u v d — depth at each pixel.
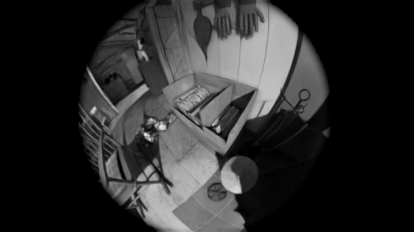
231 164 0.440
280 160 0.515
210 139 0.567
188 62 0.819
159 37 0.958
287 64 0.252
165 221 0.229
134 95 2.144
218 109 0.590
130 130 1.065
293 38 0.133
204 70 0.767
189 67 0.866
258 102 0.568
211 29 0.373
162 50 1.153
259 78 0.448
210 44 0.516
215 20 0.302
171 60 1.394
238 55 0.446
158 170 0.636
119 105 1.935
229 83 0.640
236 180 0.359
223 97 0.566
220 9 0.223
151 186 0.498
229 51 0.467
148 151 0.796
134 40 1.504
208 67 0.706
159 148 0.825
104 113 1.152
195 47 0.625
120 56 1.836
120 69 2.145
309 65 0.135
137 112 1.403
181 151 0.790
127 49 1.907
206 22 0.332
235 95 0.677
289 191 0.123
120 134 1.014
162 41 1.029
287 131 0.439
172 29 0.992
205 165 0.666
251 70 0.455
